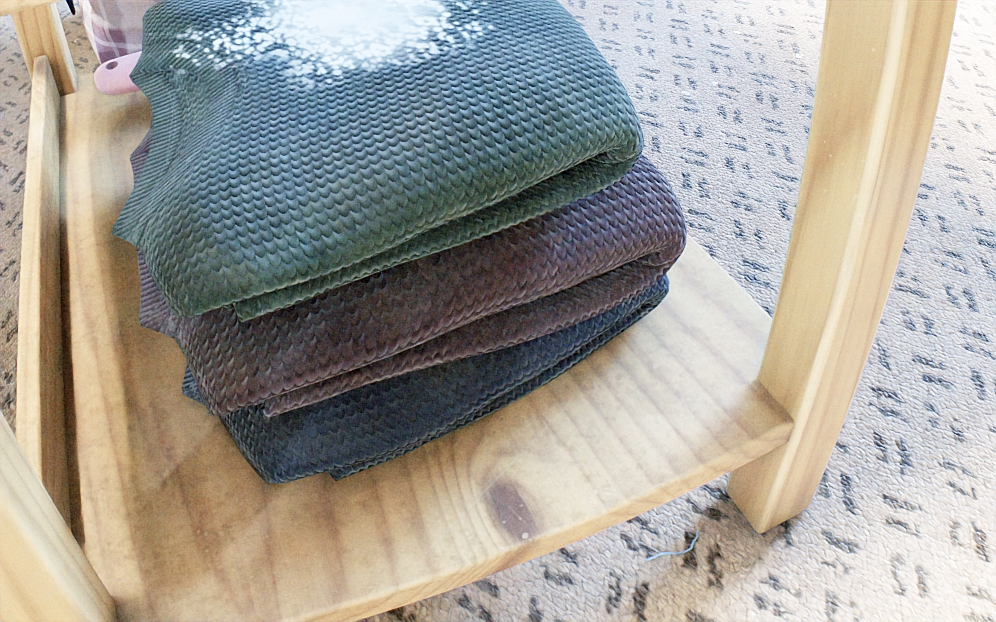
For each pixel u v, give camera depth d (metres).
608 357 0.320
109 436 0.328
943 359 0.348
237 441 0.307
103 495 0.301
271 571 0.262
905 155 0.218
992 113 0.507
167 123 0.384
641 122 0.598
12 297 0.541
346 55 0.361
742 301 0.329
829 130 0.232
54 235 0.442
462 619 0.302
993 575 0.241
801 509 0.301
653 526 0.320
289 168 0.299
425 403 0.293
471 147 0.276
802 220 0.252
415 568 0.254
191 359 0.297
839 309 0.240
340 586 0.253
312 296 0.269
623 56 0.686
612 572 0.306
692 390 0.295
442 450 0.297
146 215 0.313
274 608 0.249
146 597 0.258
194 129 0.366
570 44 0.316
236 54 0.392
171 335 0.314
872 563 0.270
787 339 0.269
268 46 0.389
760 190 0.503
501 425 0.302
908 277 0.404
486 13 0.351
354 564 0.260
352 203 0.273
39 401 0.307
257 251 0.268
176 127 0.378
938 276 0.397
